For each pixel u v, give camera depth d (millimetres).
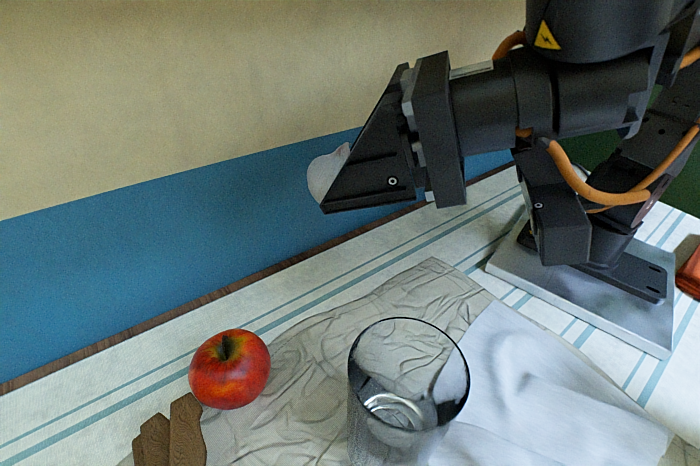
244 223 407
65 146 259
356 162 227
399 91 195
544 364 349
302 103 370
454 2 427
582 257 197
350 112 418
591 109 178
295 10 314
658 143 342
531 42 170
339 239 516
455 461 270
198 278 406
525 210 555
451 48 467
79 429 277
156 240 348
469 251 491
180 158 320
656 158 341
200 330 363
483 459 256
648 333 369
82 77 243
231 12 282
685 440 294
